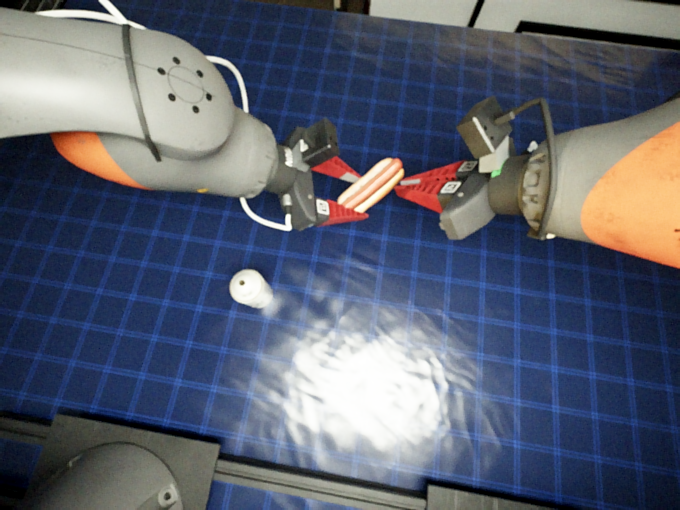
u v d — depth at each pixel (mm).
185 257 625
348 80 749
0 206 659
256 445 531
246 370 565
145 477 454
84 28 214
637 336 579
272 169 366
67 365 568
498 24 1054
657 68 757
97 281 612
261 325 587
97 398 552
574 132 271
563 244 631
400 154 691
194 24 802
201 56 271
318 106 728
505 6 999
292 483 493
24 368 567
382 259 623
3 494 489
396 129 710
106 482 421
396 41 783
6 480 518
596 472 518
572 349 573
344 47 779
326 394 553
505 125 311
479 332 582
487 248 629
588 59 765
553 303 597
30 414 546
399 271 616
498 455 525
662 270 615
